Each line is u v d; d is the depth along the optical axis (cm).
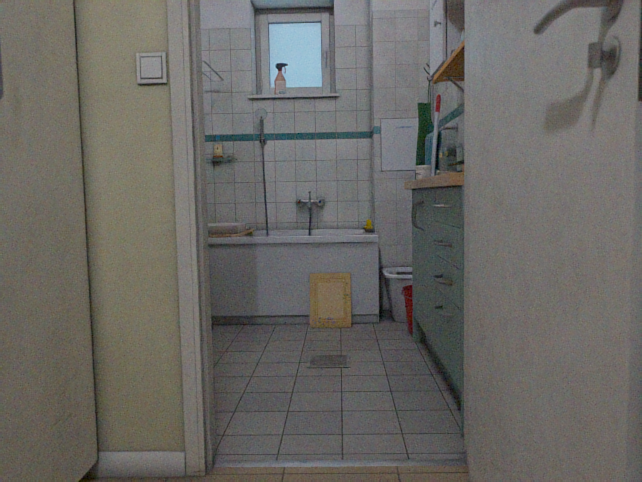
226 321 345.2
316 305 334.7
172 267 154.7
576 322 86.0
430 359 265.4
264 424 193.4
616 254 74.0
